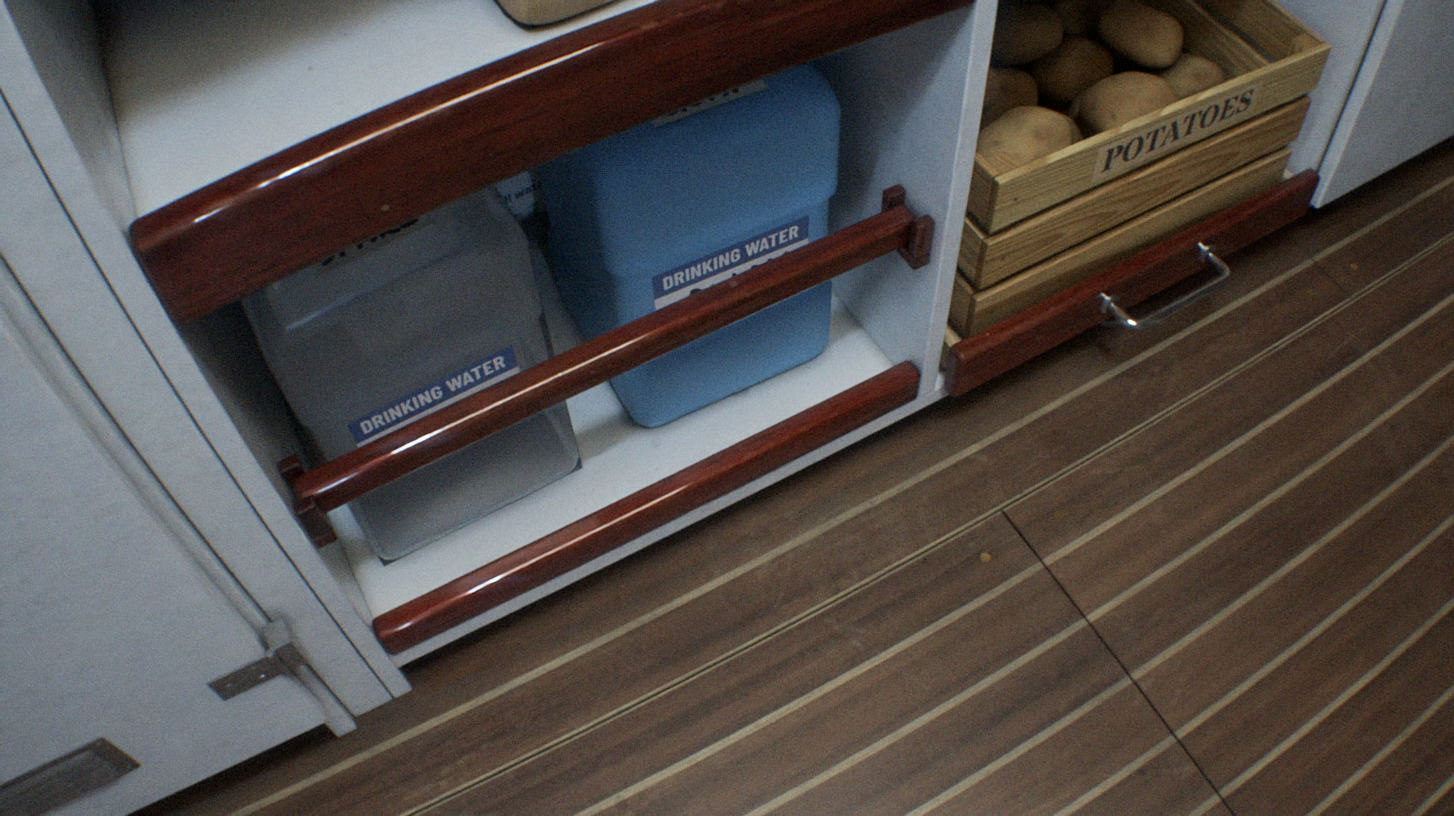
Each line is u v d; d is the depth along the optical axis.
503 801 0.912
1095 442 1.094
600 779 0.923
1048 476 1.074
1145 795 0.900
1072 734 0.934
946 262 0.897
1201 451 1.085
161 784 0.812
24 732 0.674
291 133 0.602
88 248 0.500
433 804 0.914
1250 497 1.055
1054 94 1.110
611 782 0.921
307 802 0.907
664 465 1.007
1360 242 1.238
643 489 0.949
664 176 0.793
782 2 0.612
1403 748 0.904
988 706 0.951
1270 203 1.089
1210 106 0.943
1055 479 1.073
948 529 1.046
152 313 0.544
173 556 0.637
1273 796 0.891
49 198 0.461
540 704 0.960
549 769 0.928
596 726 0.949
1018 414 1.113
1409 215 1.264
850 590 1.016
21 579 0.577
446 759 0.932
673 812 0.907
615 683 0.970
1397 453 1.077
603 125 0.615
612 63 0.586
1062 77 1.099
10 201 0.449
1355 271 1.213
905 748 0.933
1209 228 1.066
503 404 0.792
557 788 0.918
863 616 1.001
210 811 0.899
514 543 0.967
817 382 1.052
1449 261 1.223
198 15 0.675
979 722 0.943
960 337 1.046
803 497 1.068
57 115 0.436
